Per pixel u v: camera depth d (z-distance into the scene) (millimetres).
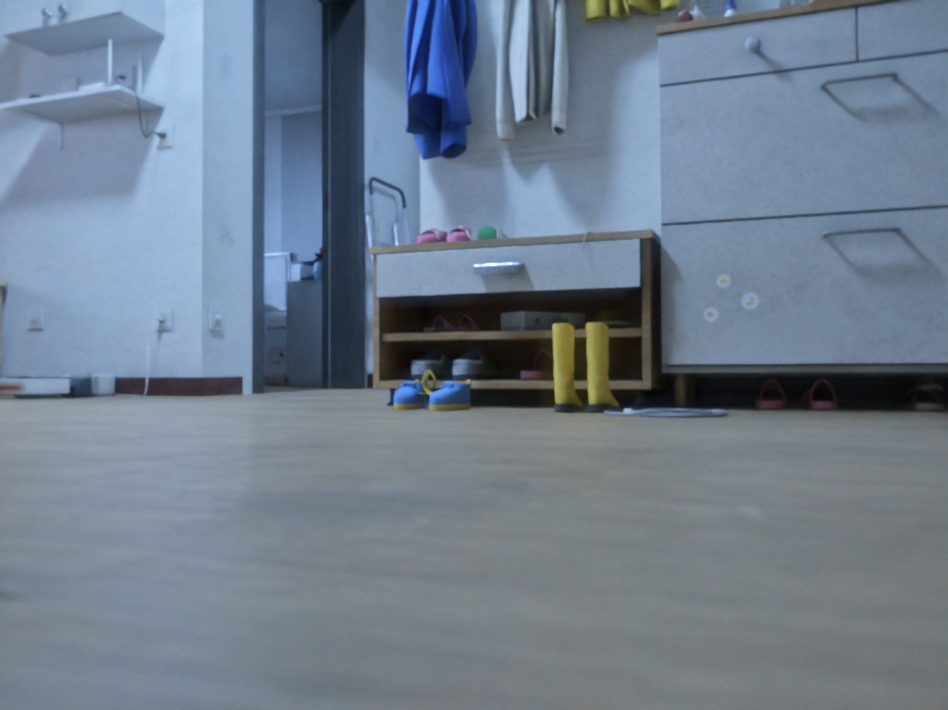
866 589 386
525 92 2352
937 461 906
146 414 1931
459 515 585
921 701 257
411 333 2293
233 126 3417
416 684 272
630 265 2050
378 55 4630
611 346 2409
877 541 492
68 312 3462
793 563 438
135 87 3360
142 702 258
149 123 3331
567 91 2413
